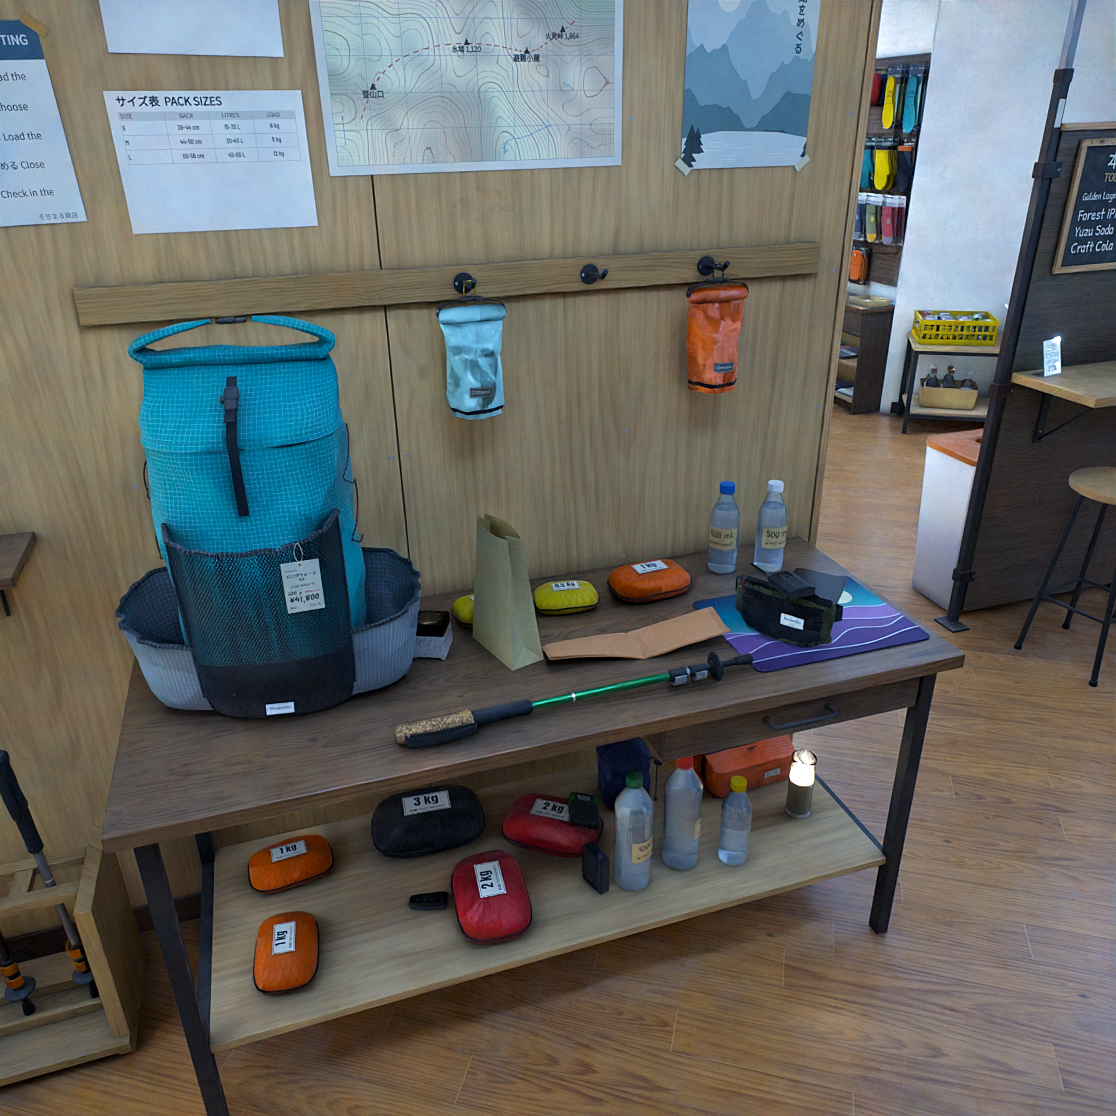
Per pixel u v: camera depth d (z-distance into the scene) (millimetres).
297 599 1374
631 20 1613
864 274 5549
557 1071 1754
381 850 1944
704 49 1670
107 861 1813
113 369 1587
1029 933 2030
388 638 1557
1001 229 5022
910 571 3640
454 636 1796
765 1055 1776
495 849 1988
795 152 1803
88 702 1822
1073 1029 1818
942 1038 1804
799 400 2045
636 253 1789
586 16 1587
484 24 1543
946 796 2438
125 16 1391
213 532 1378
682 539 2102
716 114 1725
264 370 1407
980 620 3279
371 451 1788
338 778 1411
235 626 1401
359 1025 1851
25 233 1467
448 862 1956
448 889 1887
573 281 1753
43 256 1487
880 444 5052
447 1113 1685
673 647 1711
